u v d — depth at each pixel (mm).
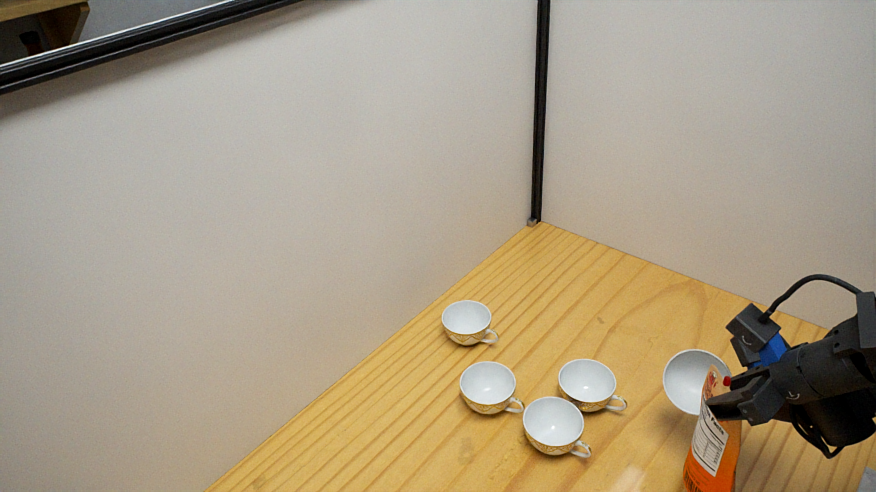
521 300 1364
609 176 1402
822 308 1228
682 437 1060
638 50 1215
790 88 1073
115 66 693
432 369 1216
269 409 1083
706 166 1240
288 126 904
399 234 1197
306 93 909
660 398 1128
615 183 1401
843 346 620
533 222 1578
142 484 926
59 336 751
